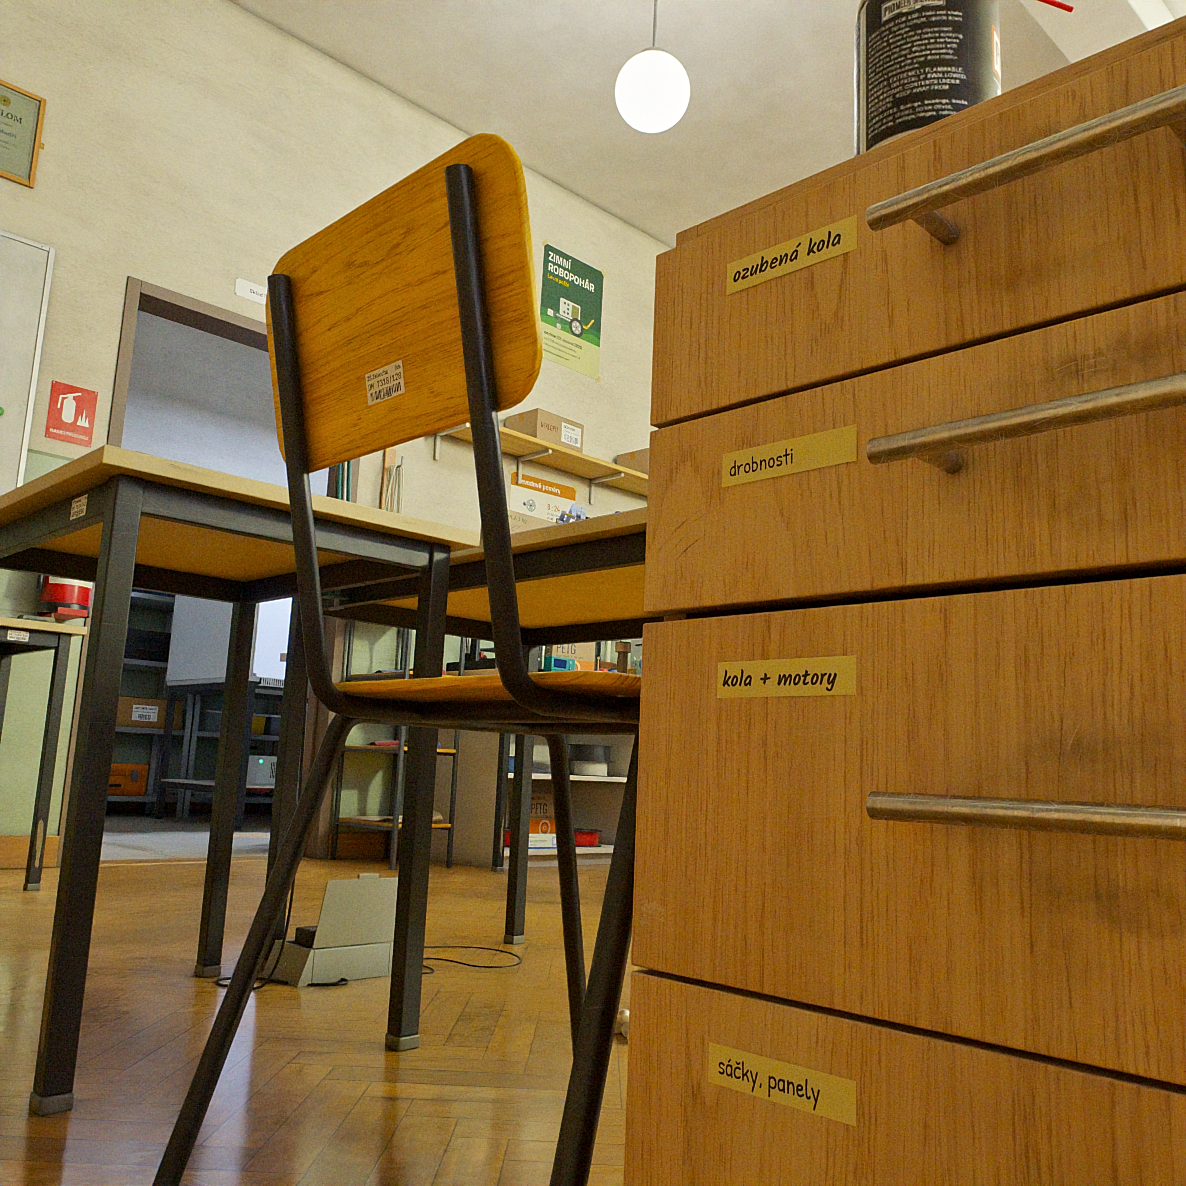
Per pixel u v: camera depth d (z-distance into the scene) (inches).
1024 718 17.78
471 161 30.12
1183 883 15.74
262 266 164.48
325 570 69.38
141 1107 45.50
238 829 216.55
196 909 104.12
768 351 22.90
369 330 34.15
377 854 168.57
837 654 20.55
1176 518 16.56
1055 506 17.95
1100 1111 16.08
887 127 27.25
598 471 205.26
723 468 23.28
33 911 98.37
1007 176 17.74
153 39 155.34
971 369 19.43
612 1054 57.34
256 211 164.61
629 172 206.90
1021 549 18.26
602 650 209.30
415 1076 51.74
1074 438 17.89
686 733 22.94
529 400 201.58
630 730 42.51
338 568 68.25
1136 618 16.76
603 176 208.69
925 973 18.34
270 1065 52.52
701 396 24.10
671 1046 21.97
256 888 122.76
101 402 145.35
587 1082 25.20
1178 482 16.62
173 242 154.68
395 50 174.42
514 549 61.79
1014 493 18.49
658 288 25.63
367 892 74.11
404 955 56.97
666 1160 21.63
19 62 141.82
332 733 40.03
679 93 138.45
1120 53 19.14
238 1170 39.05
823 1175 19.13
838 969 19.53
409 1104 47.45
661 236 230.99
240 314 160.84
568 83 180.88
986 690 18.32
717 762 22.22
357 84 180.20
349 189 177.13
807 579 21.30
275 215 166.88
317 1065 52.87
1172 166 17.41
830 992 19.58
